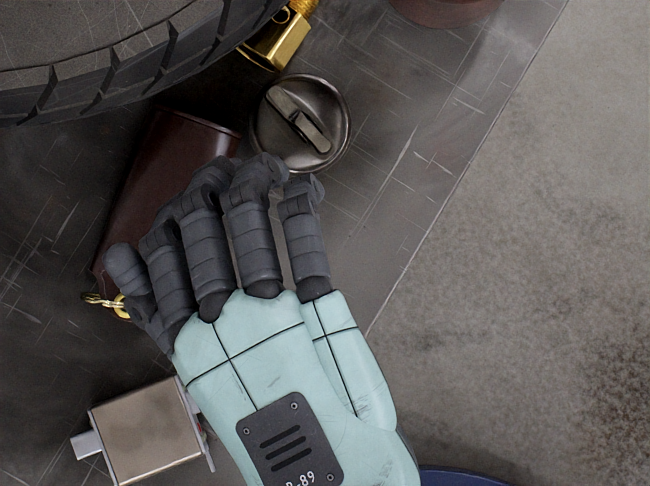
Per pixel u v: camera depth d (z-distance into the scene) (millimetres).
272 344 726
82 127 1013
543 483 1836
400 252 1002
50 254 1004
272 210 1006
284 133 979
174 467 989
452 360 1852
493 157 1878
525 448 1840
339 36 1017
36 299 1001
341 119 985
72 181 1009
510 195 1873
